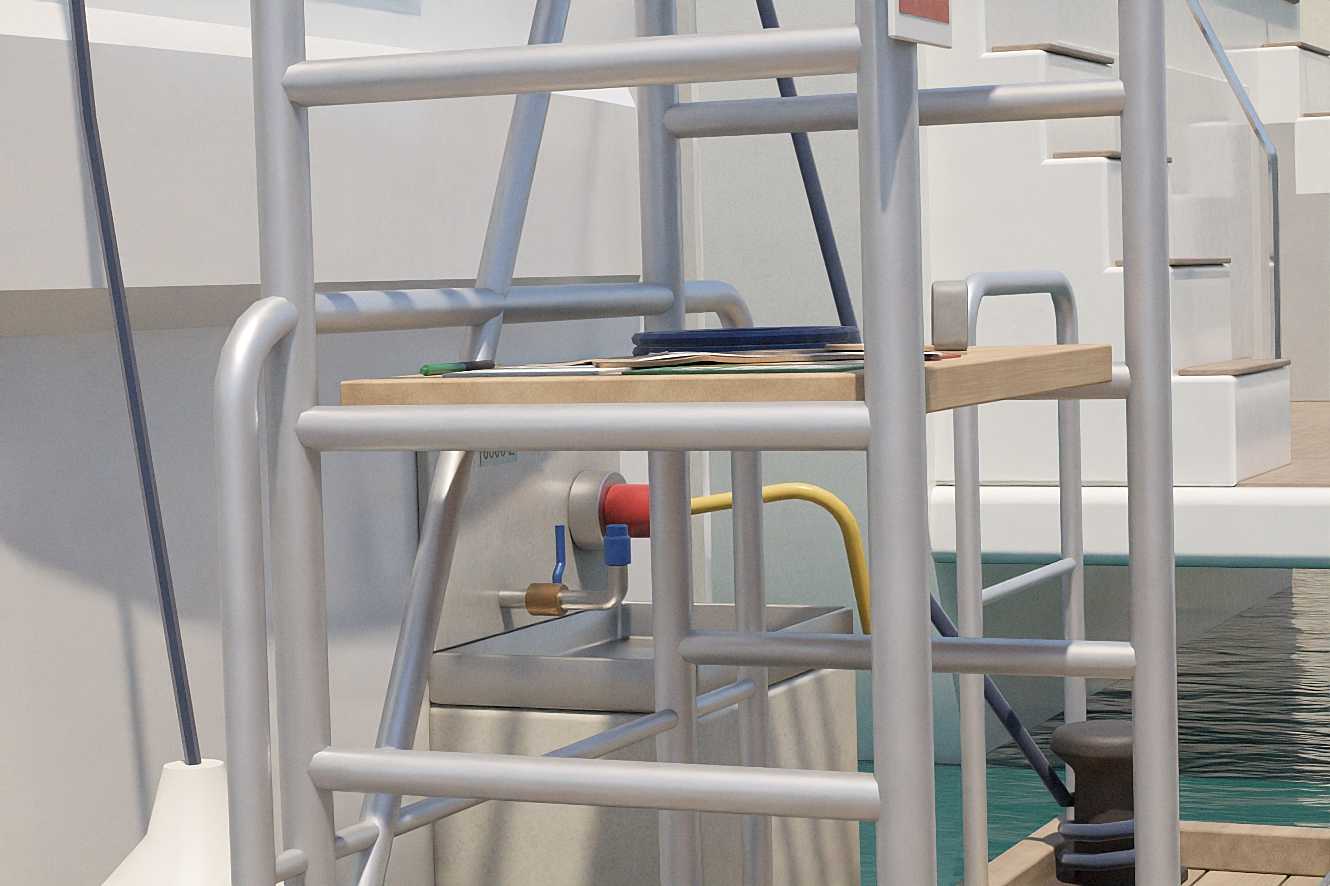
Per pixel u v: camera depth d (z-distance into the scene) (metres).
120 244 2.957
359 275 3.376
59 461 2.981
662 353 2.601
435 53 2.330
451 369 2.539
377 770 2.385
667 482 3.130
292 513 2.399
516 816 3.662
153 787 3.139
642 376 2.328
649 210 3.116
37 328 2.927
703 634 3.138
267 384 2.402
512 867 3.669
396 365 3.646
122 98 2.959
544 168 3.876
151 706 3.136
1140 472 2.904
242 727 2.333
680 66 2.225
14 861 2.909
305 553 2.404
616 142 4.179
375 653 3.595
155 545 2.754
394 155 3.455
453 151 3.601
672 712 3.139
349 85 2.351
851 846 4.064
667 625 3.140
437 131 3.561
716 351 2.738
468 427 2.324
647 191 3.116
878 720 2.190
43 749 2.954
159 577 2.754
